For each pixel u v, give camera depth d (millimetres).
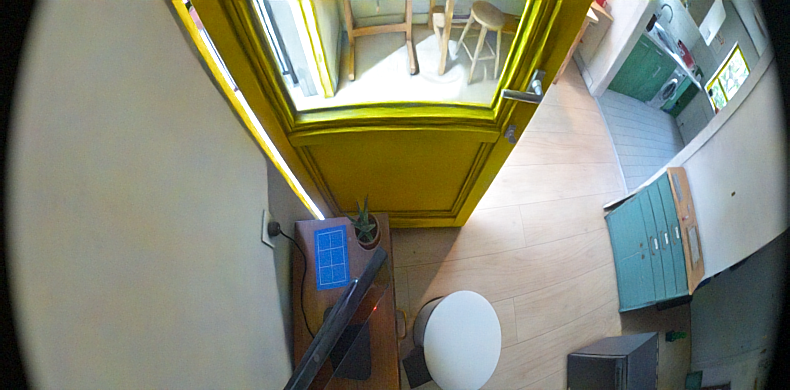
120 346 130
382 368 733
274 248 721
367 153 871
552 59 446
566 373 1180
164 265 260
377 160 912
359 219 804
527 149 1661
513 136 675
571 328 1268
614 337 1091
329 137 724
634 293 1095
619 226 1302
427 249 1455
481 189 1042
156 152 248
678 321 1103
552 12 361
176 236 298
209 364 336
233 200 504
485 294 1369
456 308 786
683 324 1073
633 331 1189
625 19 1141
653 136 1798
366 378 709
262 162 666
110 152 142
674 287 695
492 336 754
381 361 740
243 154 556
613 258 1389
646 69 1434
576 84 1913
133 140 191
